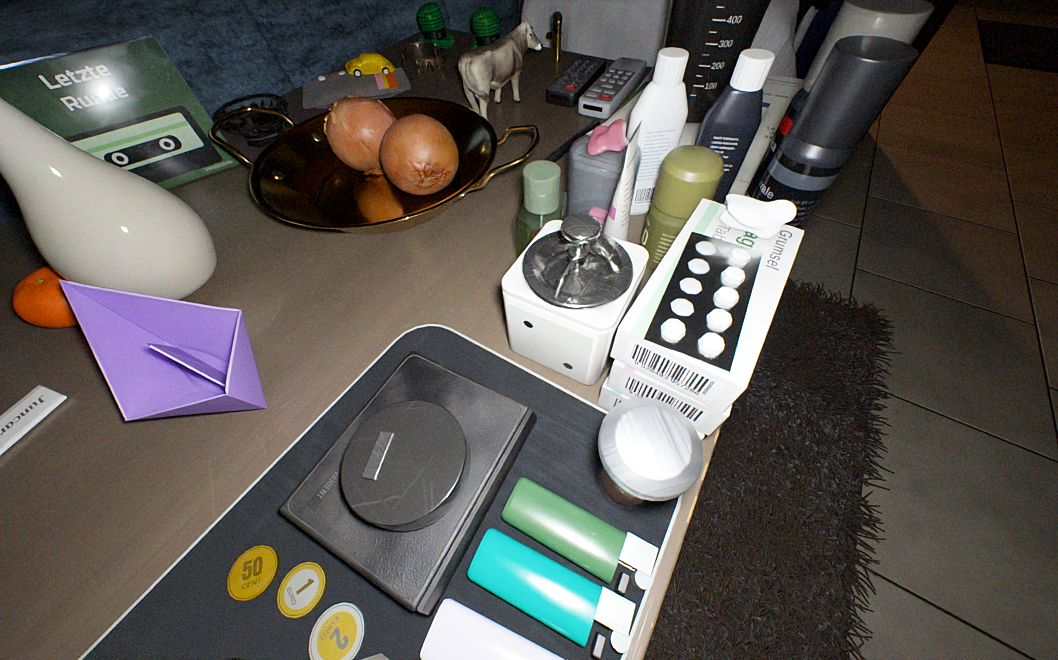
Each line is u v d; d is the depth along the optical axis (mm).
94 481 231
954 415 697
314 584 191
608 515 208
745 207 211
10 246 368
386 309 306
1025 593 540
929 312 838
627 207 249
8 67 313
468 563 196
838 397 695
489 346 281
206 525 214
